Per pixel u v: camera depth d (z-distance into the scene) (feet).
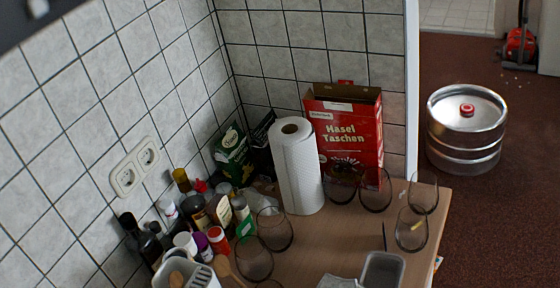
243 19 3.488
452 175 7.636
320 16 3.155
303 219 3.652
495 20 11.563
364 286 2.942
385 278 3.044
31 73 2.153
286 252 3.406
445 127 7.086
